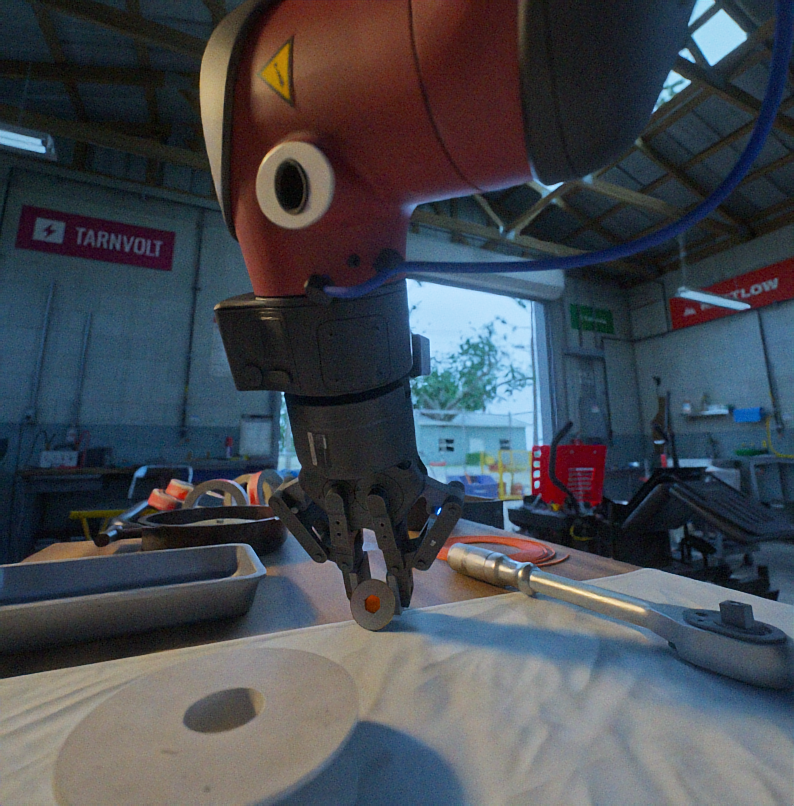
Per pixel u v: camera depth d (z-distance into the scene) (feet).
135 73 12.359
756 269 16.934
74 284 12.269
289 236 0.596
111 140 11.780
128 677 0.715
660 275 20.993
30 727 0.585
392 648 0.816
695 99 13.708
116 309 12.594
